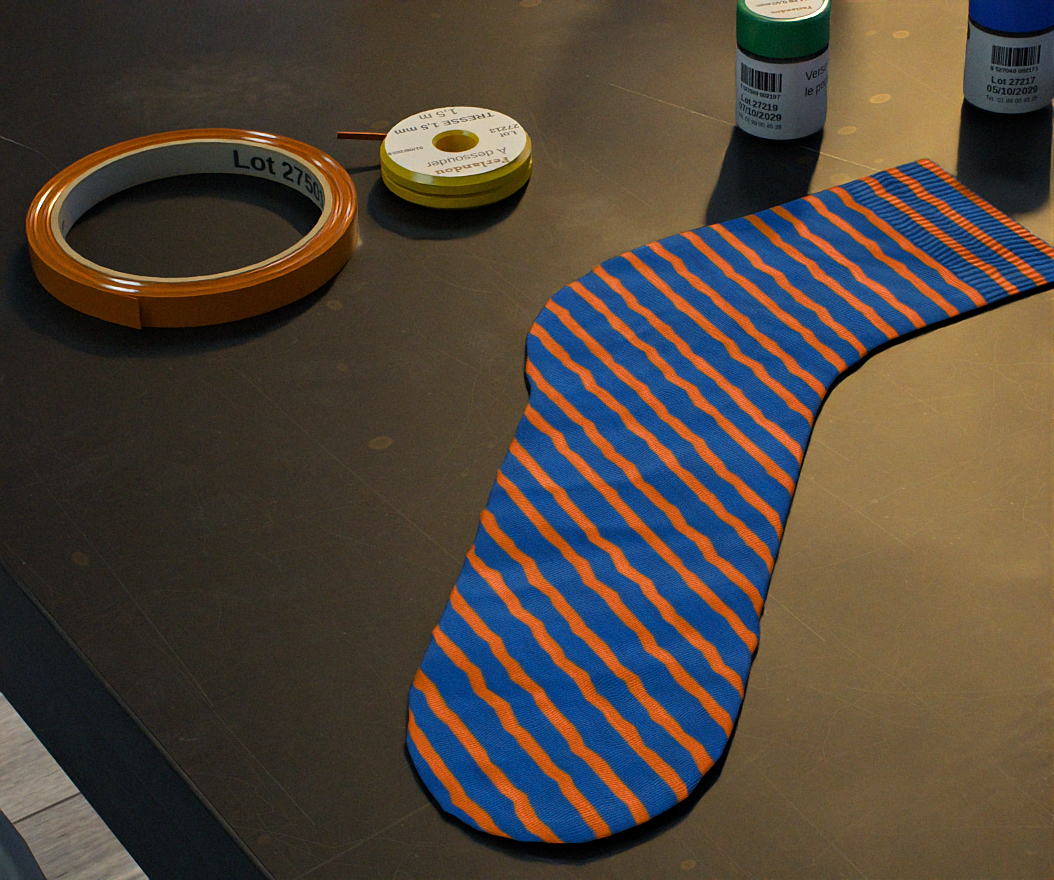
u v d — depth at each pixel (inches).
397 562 24.98
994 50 31.19
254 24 34.38
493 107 32.34
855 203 30.00
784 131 31.15
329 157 30.65
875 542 25.01
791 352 27.54
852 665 23.56
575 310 28.31
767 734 22.84
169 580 24.86
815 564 24.76
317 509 25.70
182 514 25.70
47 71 33.44
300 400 27.25
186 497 25.93
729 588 24.35
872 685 23.33
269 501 25.83
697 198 30.39
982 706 23.06
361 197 30.64
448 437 26.63
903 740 22.73
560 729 22.83
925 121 31.71
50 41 34.13
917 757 22.55
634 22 34.11
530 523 25.25
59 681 24.77
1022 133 31.39
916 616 24.09
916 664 23.54
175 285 28.43
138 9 34.82
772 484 25.64
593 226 29.95
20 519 25.72
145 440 26.75
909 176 30.43
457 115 31.25
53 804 66.09
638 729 22.79
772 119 31.09
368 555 25.08
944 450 26.19
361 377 27.57
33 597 24.72
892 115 31.86
